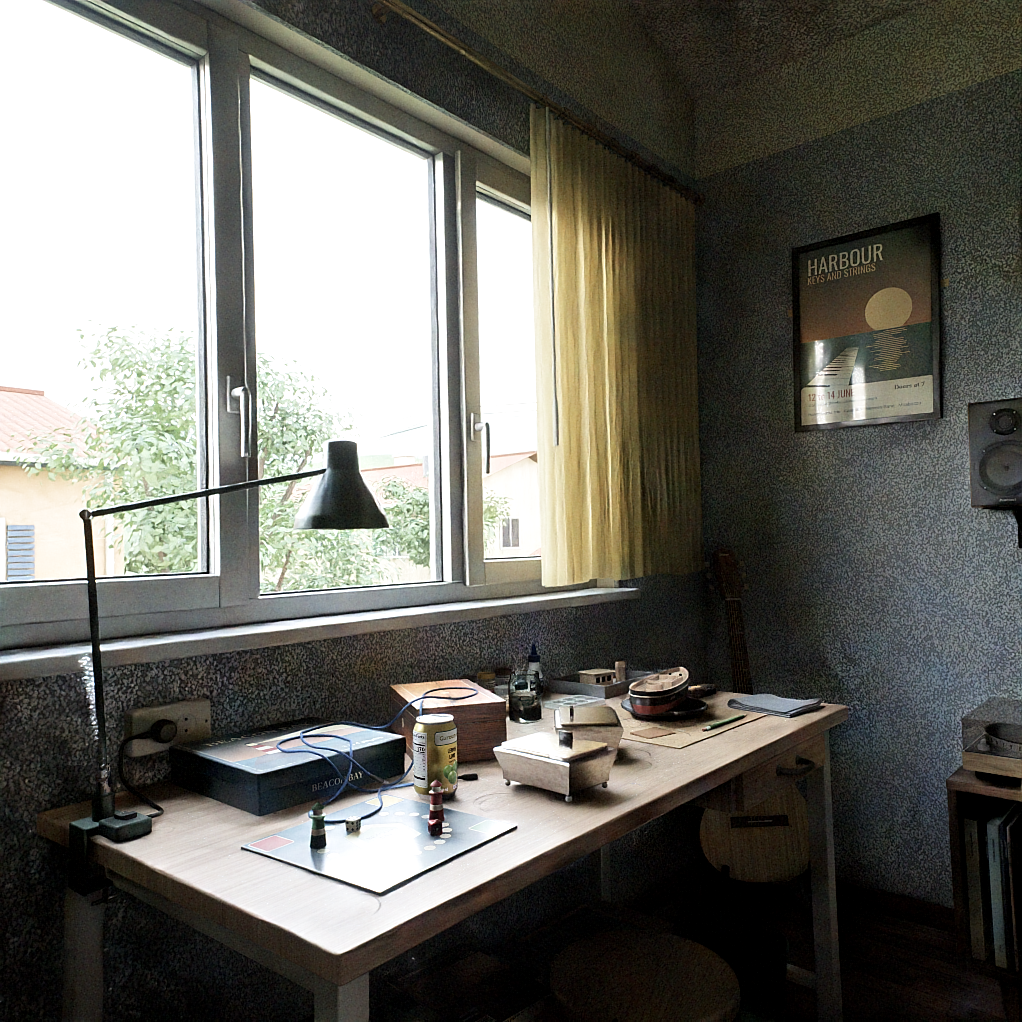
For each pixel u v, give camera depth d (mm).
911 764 2463
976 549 2355
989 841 1946
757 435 2770
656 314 2583
